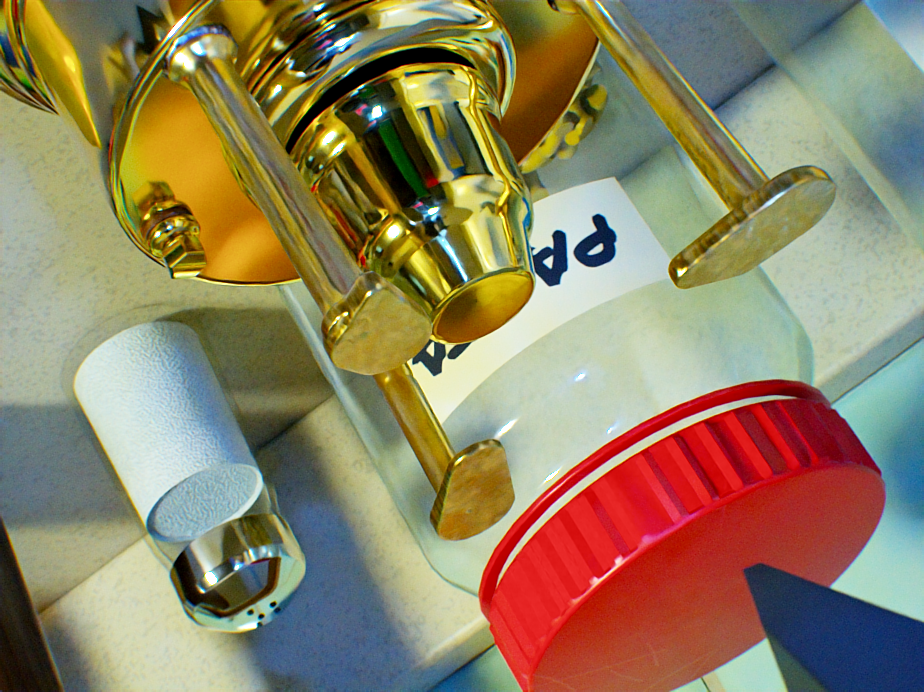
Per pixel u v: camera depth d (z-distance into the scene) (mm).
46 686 509
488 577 430
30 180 497
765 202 272
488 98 291
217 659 622
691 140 282
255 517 527
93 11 280
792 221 279
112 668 636
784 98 604
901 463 575
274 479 634
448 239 277
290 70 280
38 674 509
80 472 605
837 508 432
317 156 284
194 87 270
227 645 622
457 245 277
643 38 291
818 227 587
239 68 280
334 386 468
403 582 605
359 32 279
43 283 530
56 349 554
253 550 520
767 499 410
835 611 143
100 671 638
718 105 614
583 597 406
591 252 427
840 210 586
